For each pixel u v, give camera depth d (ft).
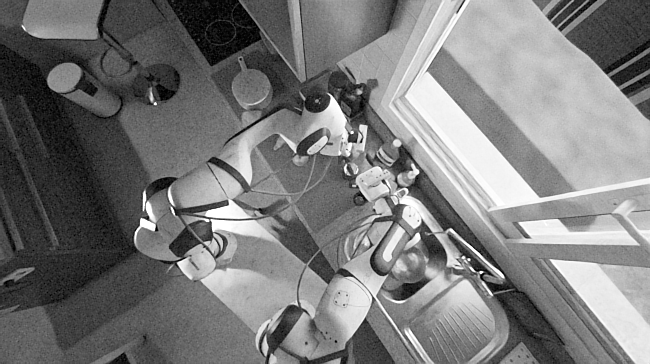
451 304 3.692
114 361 5.226
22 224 4.188
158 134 7.273
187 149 7.173
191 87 7.651
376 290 1.934
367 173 2.929
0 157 4.525
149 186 1.993
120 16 7.441
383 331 3.585
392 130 3.931
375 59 3.240
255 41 4.717
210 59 4.613
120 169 7.010
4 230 3.846
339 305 1.723
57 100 7.381
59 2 5.021
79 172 6.207
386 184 2.666
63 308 6.141
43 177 5.139
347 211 3.989
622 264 1.973
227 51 4.658
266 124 2.253
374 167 2.955
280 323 1.756
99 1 4.939
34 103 6.172
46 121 6.191
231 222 4.102
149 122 7.360
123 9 7.340
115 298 6.215
